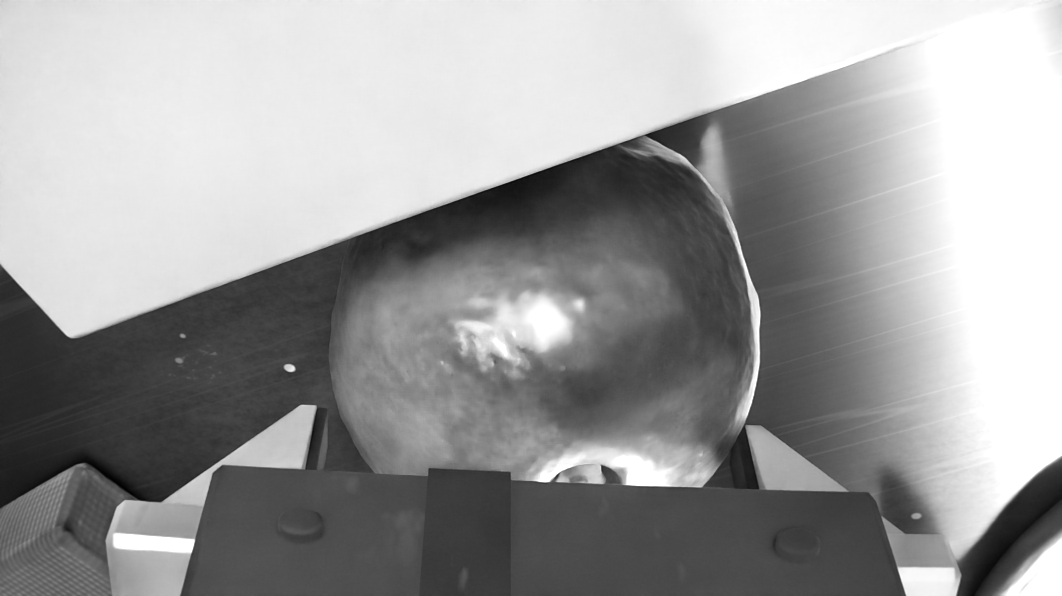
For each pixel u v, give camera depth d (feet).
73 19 0.595
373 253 0.874
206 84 0.613
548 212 0.838
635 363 0.830
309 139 0.629
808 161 0.997
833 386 1.141
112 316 0.713
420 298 0.839
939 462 1.190
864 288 1.070
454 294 0.830
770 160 1.000
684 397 0.849
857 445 1.184
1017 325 1.081
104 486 1.288
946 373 1.121
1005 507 1.223
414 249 0.851
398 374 0.847
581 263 0.828
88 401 1.232
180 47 0.601
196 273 0.688
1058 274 1.043
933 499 1.222
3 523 1.301
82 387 1.220
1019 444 1.168
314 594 0.650
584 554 0.688
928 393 1.137
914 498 1.223
